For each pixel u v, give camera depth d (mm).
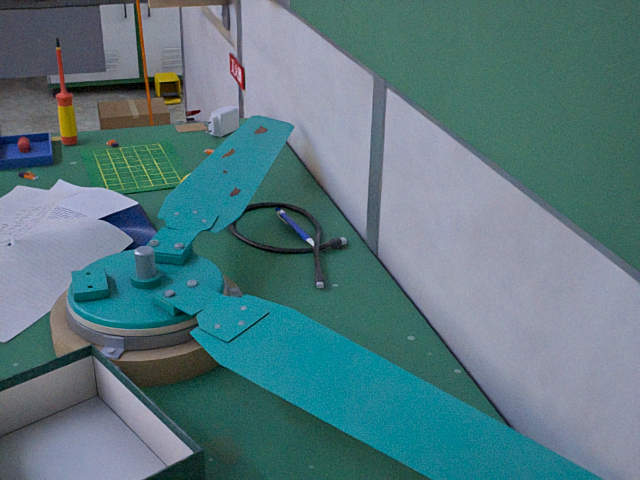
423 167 1081
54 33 2859
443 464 751
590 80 690
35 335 1071
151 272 1037
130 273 1048
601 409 766
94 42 2911
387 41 1095
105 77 4536
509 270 898
